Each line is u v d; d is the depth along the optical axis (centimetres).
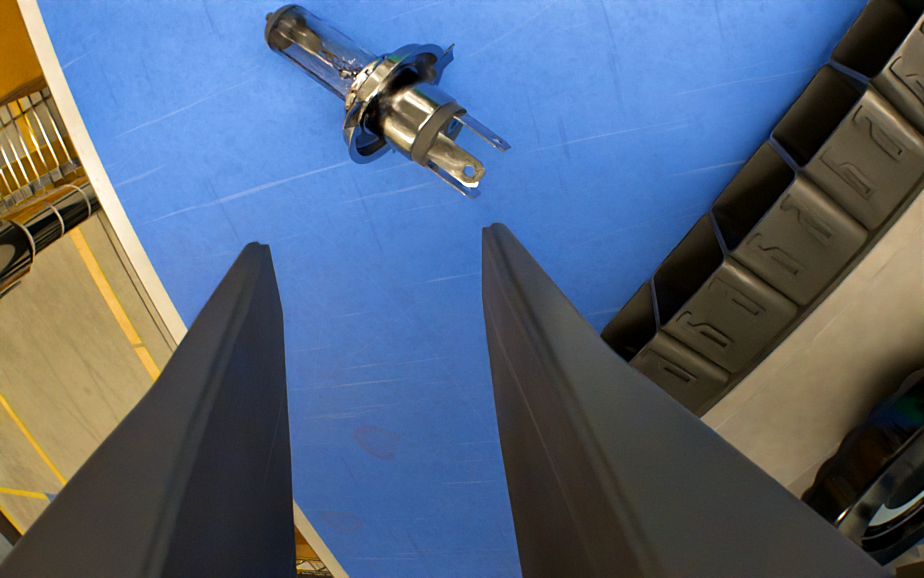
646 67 17.6
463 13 17.8
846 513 14.1
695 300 16.6
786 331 16.3
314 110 20.4
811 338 16.2
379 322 24.4
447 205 21.3
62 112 22.5
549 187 20.2
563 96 18.6
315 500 31.6
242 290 6.4
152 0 19.2
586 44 17.6
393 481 29.4
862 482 13.8
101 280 153.1
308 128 20.7
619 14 17.0
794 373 17.2
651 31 17.0
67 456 208.6
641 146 18.9
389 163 20.9
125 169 23.1
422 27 18.3
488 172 20.4
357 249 22.9
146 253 25.1
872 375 16.6
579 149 19.4
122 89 21.2
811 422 17.9
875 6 14.2
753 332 16.7
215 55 19.9
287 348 26.2
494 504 28.8
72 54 20.8
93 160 23.4
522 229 21.2
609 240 20.8
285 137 21.1
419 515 30.4
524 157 19.9
